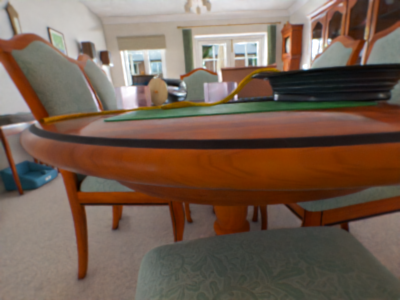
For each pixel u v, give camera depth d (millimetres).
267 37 4842
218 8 4425
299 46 4381
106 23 4634
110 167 127
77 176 854
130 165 121
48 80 796
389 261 948
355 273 309
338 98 339
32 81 736
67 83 900
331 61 1187
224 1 4105
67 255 1108
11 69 692
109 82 1443
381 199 655
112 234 1258
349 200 624
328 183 101
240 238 407
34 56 776
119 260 1051
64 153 149
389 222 1214
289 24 4285
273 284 295
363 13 2509
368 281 296
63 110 824
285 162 102
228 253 362
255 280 303
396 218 1246
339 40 1199
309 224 624
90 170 136
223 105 410
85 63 1208
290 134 121
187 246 399
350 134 112
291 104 326
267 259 341
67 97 870
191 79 2199
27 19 2476
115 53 4808
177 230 835
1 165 2012
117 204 840
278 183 103
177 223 821
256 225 1260
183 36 4739
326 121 159
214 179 107
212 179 108
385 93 344
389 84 333
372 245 1048
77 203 852
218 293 288
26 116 2000
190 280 315
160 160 116
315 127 138
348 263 328
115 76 4936
